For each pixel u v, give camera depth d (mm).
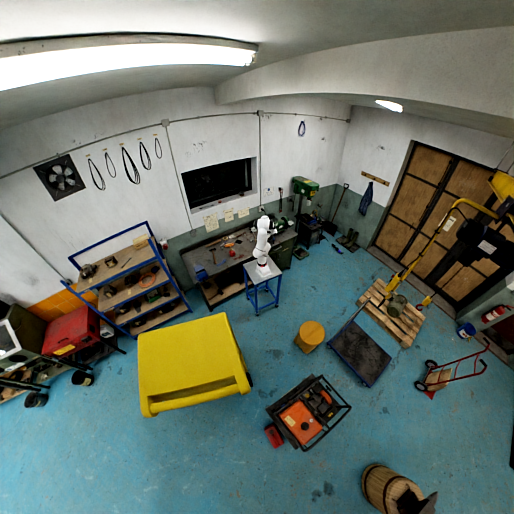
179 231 2322
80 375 1692
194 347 1194
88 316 1686
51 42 214
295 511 936
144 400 877
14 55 182
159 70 690
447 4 158
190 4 247
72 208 1289
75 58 293
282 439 1364
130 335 2218
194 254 2536
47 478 825
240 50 521
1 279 1029
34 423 1162
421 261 3017
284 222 2799
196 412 1708
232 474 1210
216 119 1675
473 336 2067
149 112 1254
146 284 2012
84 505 762
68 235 1385
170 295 2379
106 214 1574
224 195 2595
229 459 1329
